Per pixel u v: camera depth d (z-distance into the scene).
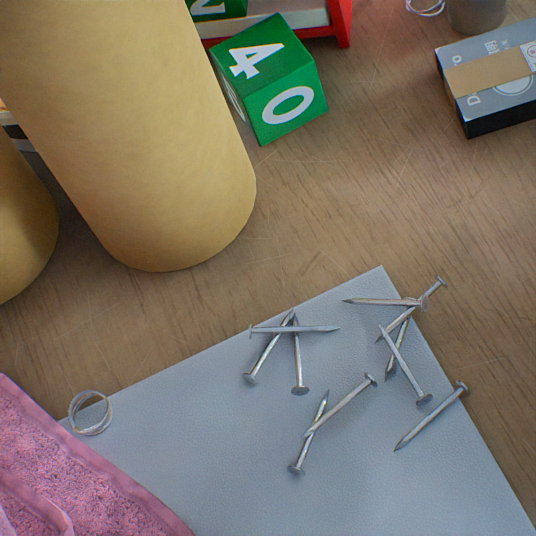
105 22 0.380
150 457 0.468
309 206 0.520
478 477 0.431
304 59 0.514
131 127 0.425
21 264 0.519
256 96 0.513
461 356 0.463
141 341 0.503
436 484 0.434
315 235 0.511
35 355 0.512
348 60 0.561
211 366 0.484
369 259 0.498
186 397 0.479
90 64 0.391
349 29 0.567
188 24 0.431
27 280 0.529
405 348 0.467
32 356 0.512
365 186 0.519
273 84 0.512
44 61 0.386
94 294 0.522
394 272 0.491
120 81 0.404
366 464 0.445
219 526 0.445
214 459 0.461
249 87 0.513
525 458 0.435
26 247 0.517
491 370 0.457
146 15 0.394
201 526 0.447
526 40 0.523
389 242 0.500
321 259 0.504
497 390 0.452
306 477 0.447
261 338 0.485
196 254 0.509
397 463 0.442
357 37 0.568
